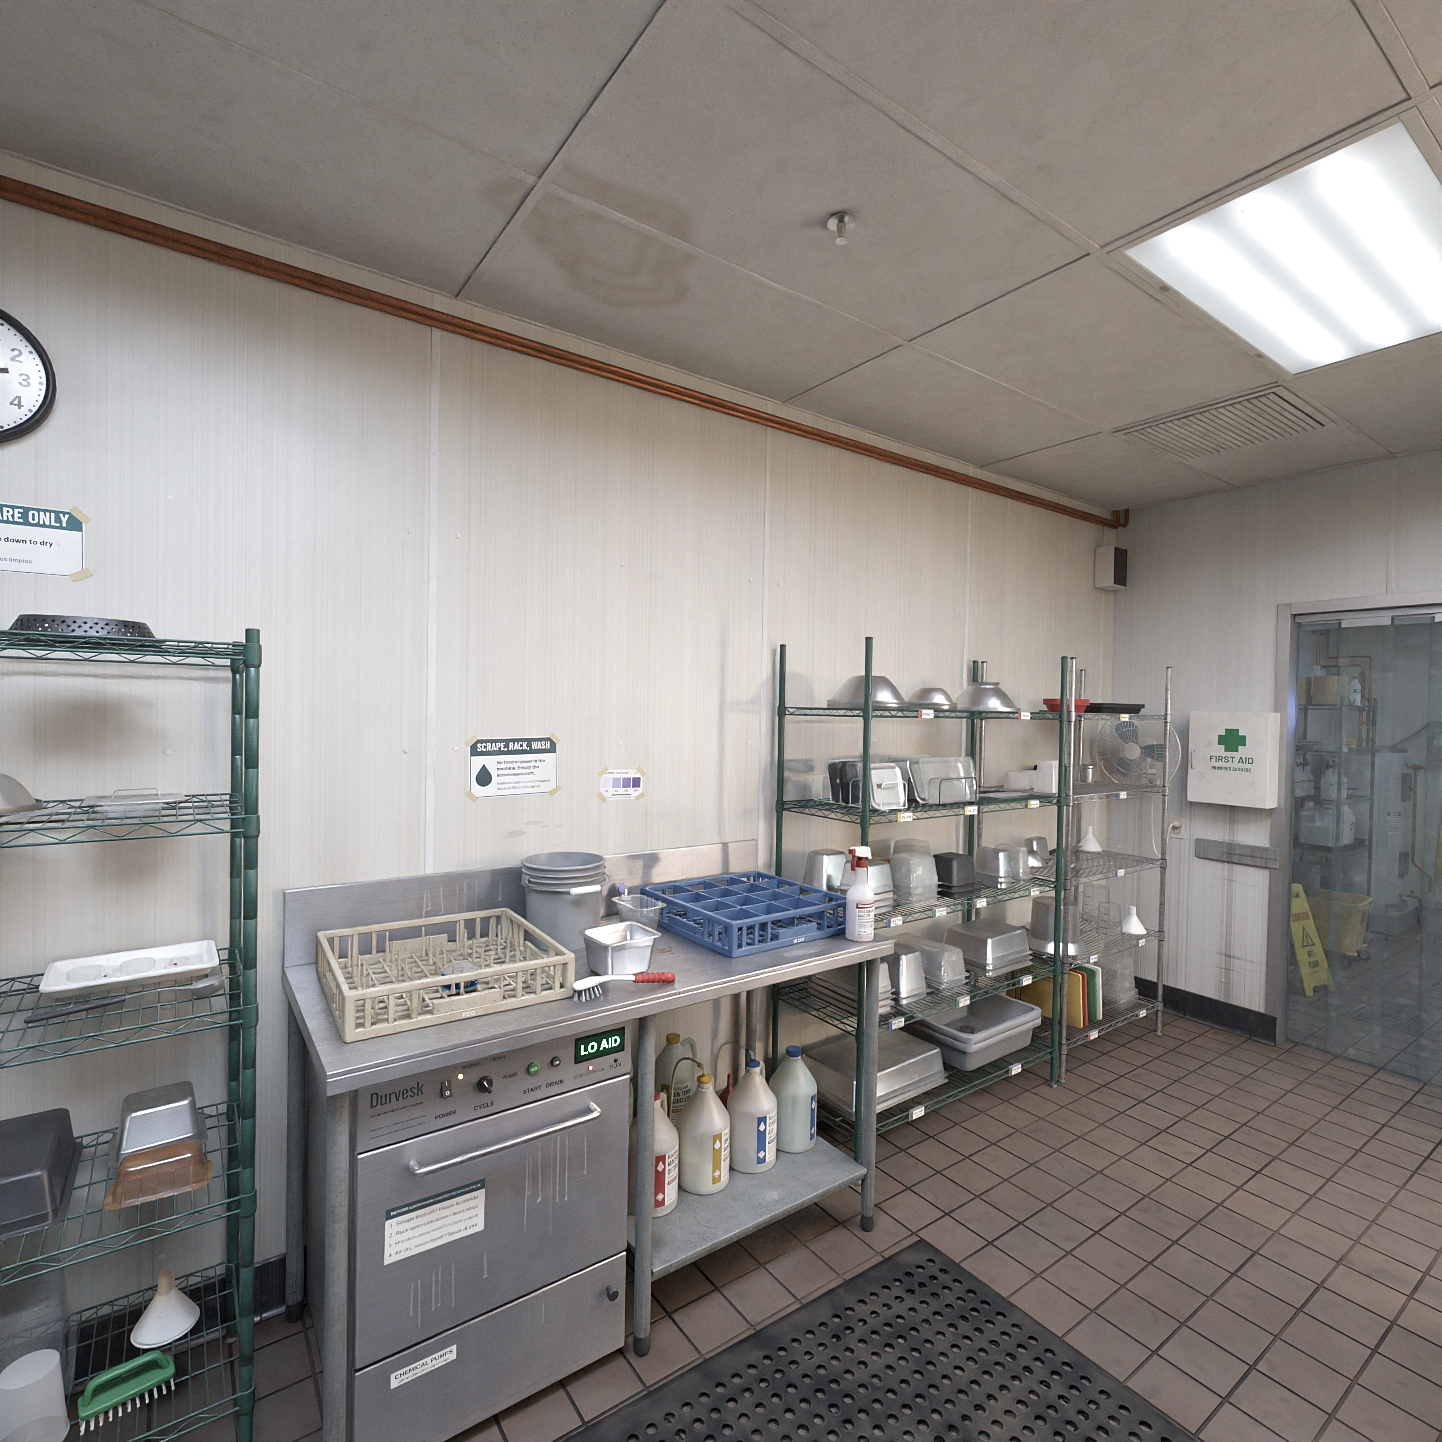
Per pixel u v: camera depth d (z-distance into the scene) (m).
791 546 2.949
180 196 1.768
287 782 1.974
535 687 2.360
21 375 1.644
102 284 1.735
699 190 1.714
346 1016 1.532
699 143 1.572
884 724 3.279
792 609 2.960
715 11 1.273
